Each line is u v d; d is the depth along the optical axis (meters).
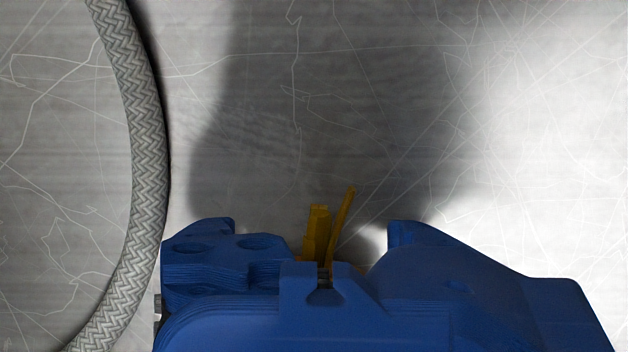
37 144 0.280
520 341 0.180
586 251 0.283
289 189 0.281
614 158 0.277
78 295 0.289
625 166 0.278
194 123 0.278
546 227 0.282
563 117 0.275
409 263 0.193
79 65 0.275
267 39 0.272
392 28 0.271
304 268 0.180
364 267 0.286
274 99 0.276
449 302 0.180
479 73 0.273
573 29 0.270
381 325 0.178
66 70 0.275
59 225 0.285
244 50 0.273
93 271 0.288
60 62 0.275
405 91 0.274
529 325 0.189
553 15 0.269
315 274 0.178
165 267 0.192
